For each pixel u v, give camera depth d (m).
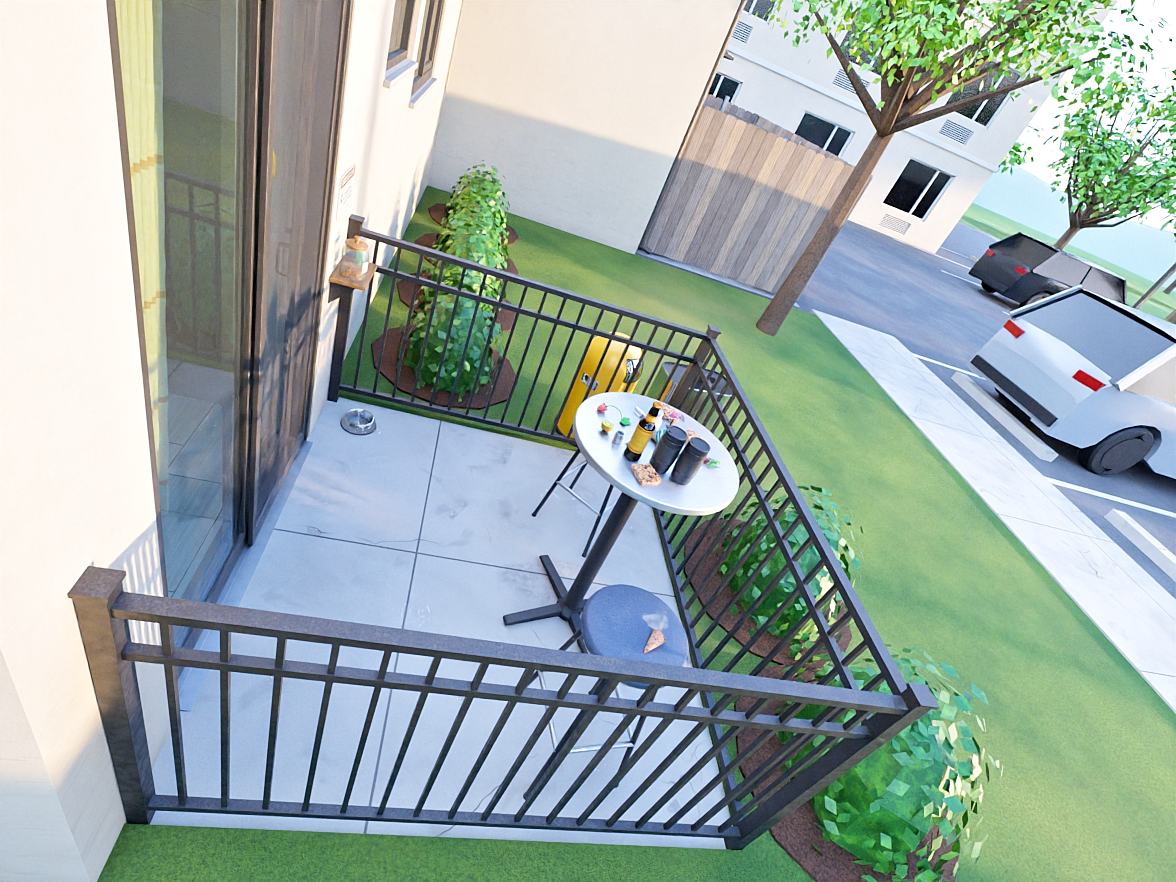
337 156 2.256
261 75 1.463
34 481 0.867
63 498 0.952
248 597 2.272
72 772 1.222
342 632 1.201
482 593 2.663
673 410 2.369
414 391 3.357
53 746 1.115
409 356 3.715
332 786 1.880
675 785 1.819
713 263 7.999
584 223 7.382
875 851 2.215
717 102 10.739
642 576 3.098
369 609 2.408
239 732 1.908
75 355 0.893
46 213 0.760
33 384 0.814
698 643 2.675
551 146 6.810
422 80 4.320
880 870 2.189
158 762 1.774
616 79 6.446
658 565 3.206
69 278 0.837
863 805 2.185
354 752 1.978
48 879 1.439
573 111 6.606
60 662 1.066
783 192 7.485
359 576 2.513
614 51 6.285
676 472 1.985
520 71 6.332
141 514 1.259
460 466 3.281
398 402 3.386
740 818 2.140
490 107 6.520
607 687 1.422
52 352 0.838
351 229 2.762
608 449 2.025
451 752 2.084
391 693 2.173
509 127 6.656
